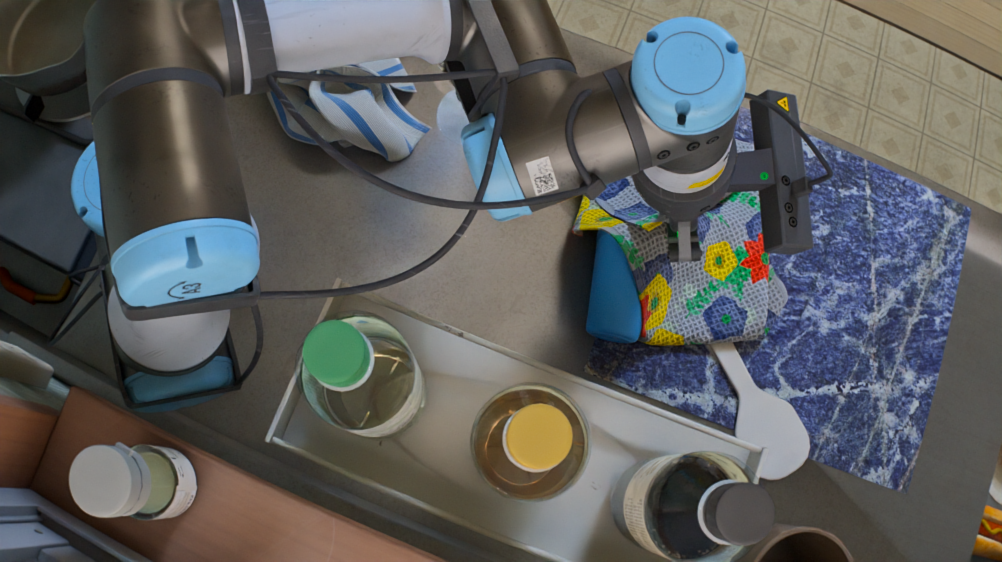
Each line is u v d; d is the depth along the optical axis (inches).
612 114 16.65
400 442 22.18
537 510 21.74
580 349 29.66
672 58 15.98
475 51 17.89
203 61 15.47
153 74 14.56
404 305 30.00
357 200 31.09
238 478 17.57
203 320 19.82
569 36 33.24
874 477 28.39
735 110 16.27
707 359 29.58
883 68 68.95
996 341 29.94
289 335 29.61
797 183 21.91
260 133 31.82
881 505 28.13
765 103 21.98
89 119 31.97
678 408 29.07
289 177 31.31
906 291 30.43
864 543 27.74
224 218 14.32
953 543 27.68
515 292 30.21
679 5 70.07
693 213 22.07
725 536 13.70
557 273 30.43
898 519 27.98
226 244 14.13
